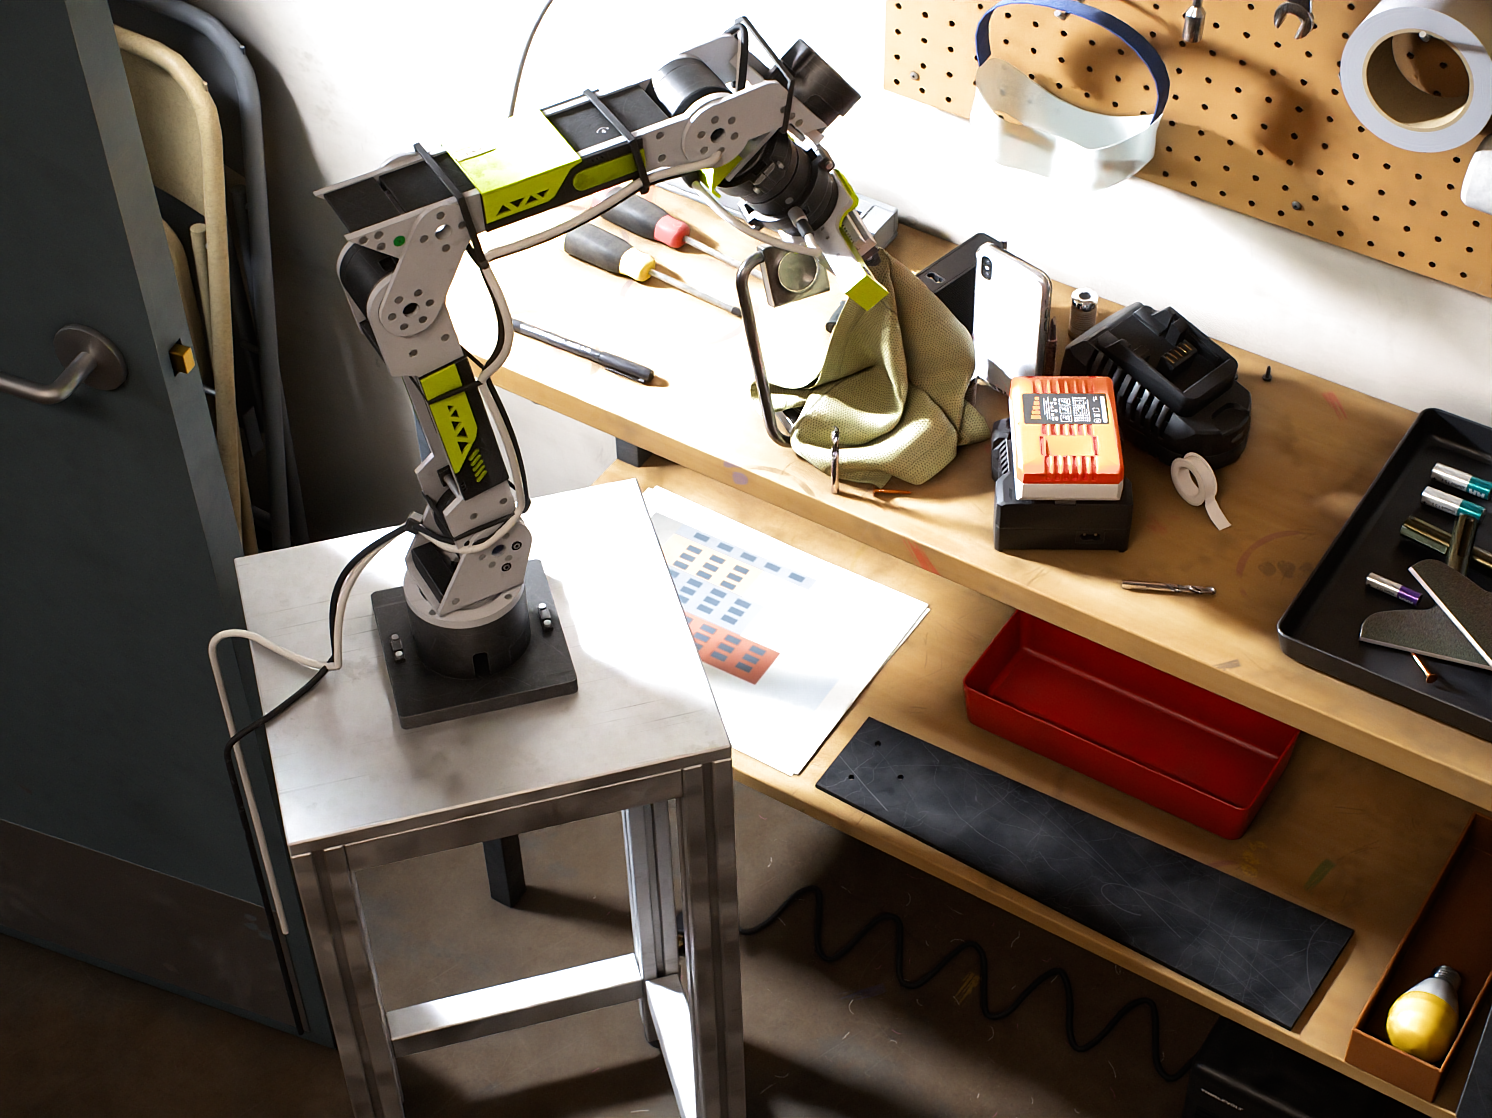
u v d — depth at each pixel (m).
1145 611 1.951
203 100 2.583
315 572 2.088
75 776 2.531
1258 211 2.028
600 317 2.208
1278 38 1.912
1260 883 2.309
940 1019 2.753
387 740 1.959
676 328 2.196
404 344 1.738
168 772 2.454
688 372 2.156
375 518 3.134
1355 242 1.995
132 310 1.973
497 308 1.731
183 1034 2.759
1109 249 2.176
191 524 2.146
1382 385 2.106
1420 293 2.024
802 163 1.831
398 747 1.954
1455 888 2.298
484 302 2.225
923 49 2.113
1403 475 2.046
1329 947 2.251
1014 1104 2.678
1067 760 2.393
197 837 2.522
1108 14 1.936
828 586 2.577
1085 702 2.461
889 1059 2.719
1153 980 2.256
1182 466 2.016
